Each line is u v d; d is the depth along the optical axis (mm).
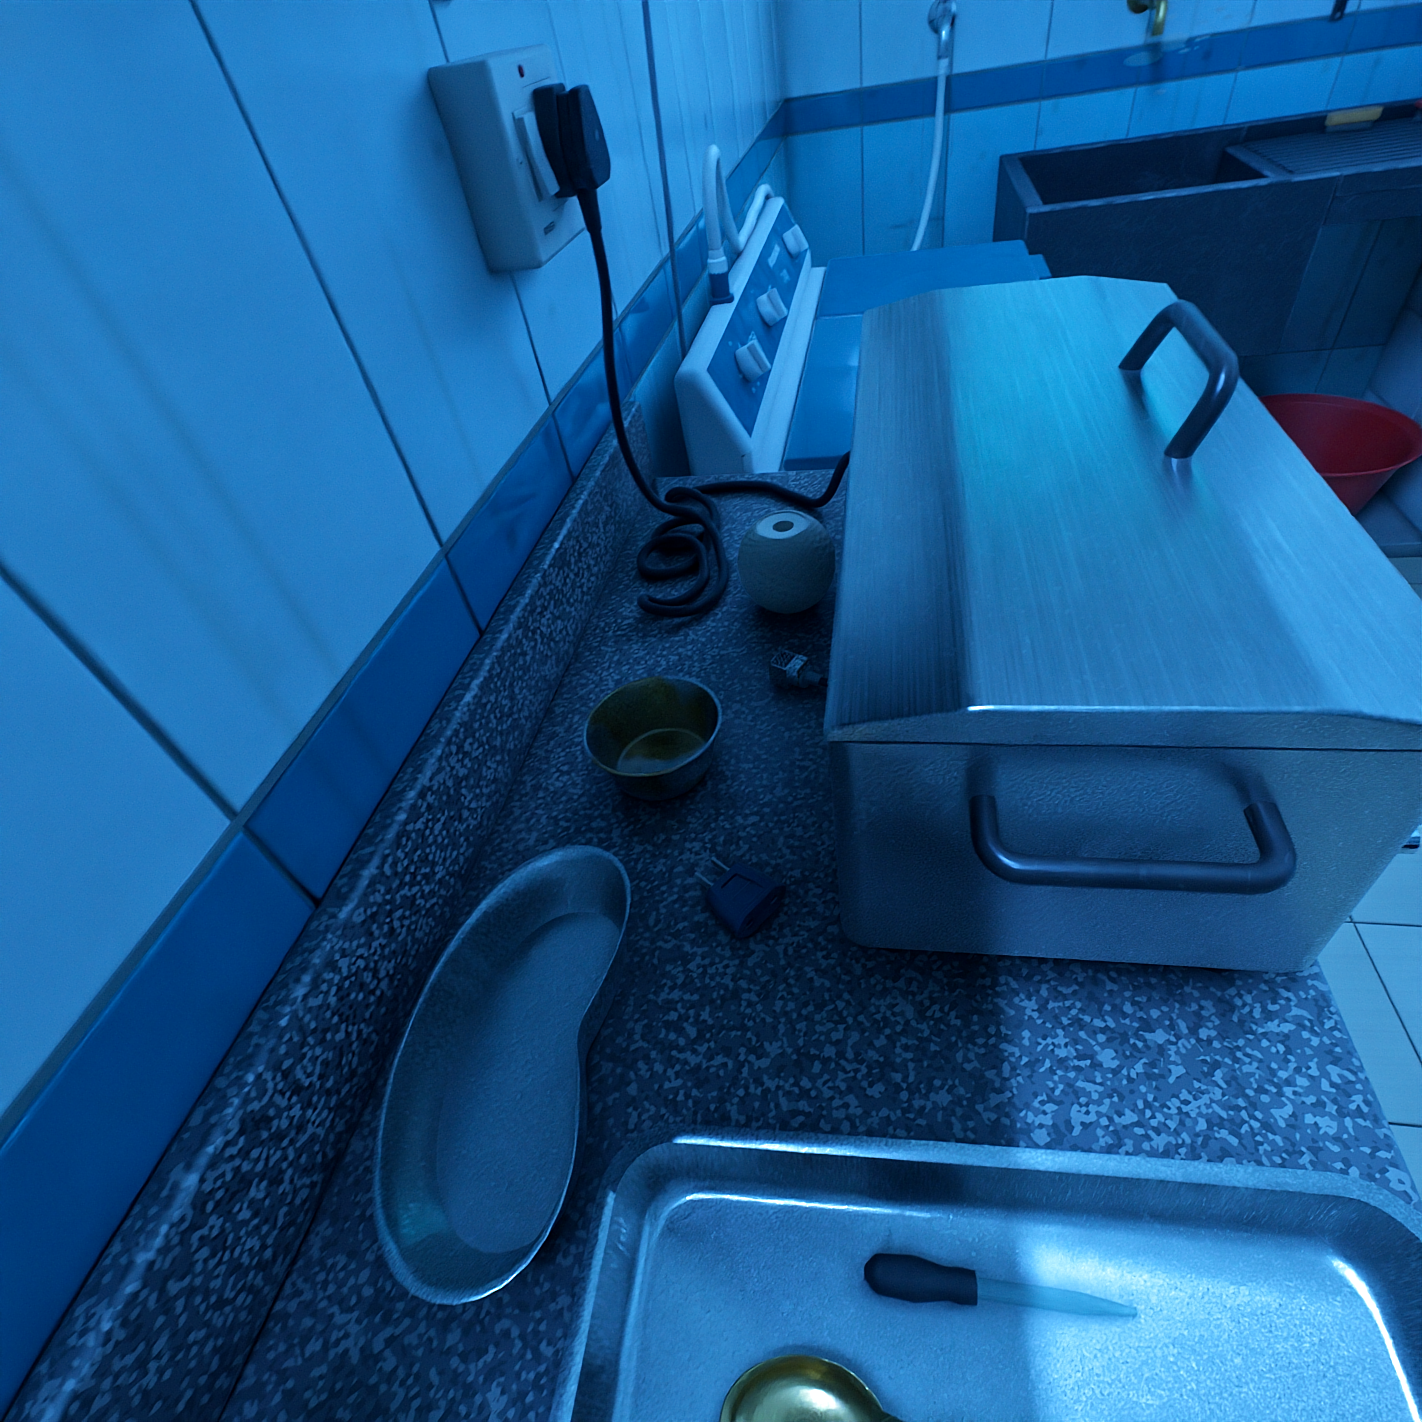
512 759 501
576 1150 316
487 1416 278
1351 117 1655
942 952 384
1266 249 1443
